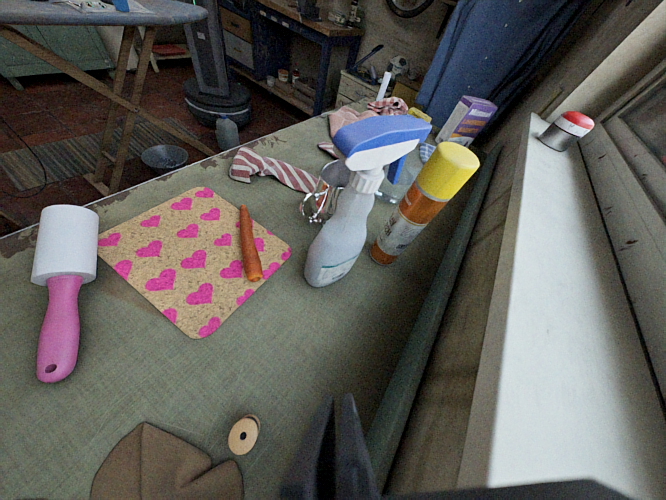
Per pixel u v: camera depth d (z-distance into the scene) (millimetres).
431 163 264
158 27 1048
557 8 852
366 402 288
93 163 1498
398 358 331
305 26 1778
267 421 255
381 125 169
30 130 1546
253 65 2282
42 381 223
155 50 2424
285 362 294
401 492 195
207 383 263
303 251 405
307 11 1638
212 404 253
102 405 233
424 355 282
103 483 202
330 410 82
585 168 441
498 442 123
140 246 339
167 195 409
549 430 133
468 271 373
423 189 282
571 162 436
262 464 234
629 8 538
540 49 950
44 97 1775
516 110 1136
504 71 1030
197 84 1940
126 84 2144
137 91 1155
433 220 546
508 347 160
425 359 280
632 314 215
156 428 228
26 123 1575
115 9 931
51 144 1512
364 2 1885
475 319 266
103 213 360
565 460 125
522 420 133
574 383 155
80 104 1826
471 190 676
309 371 294
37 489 194
